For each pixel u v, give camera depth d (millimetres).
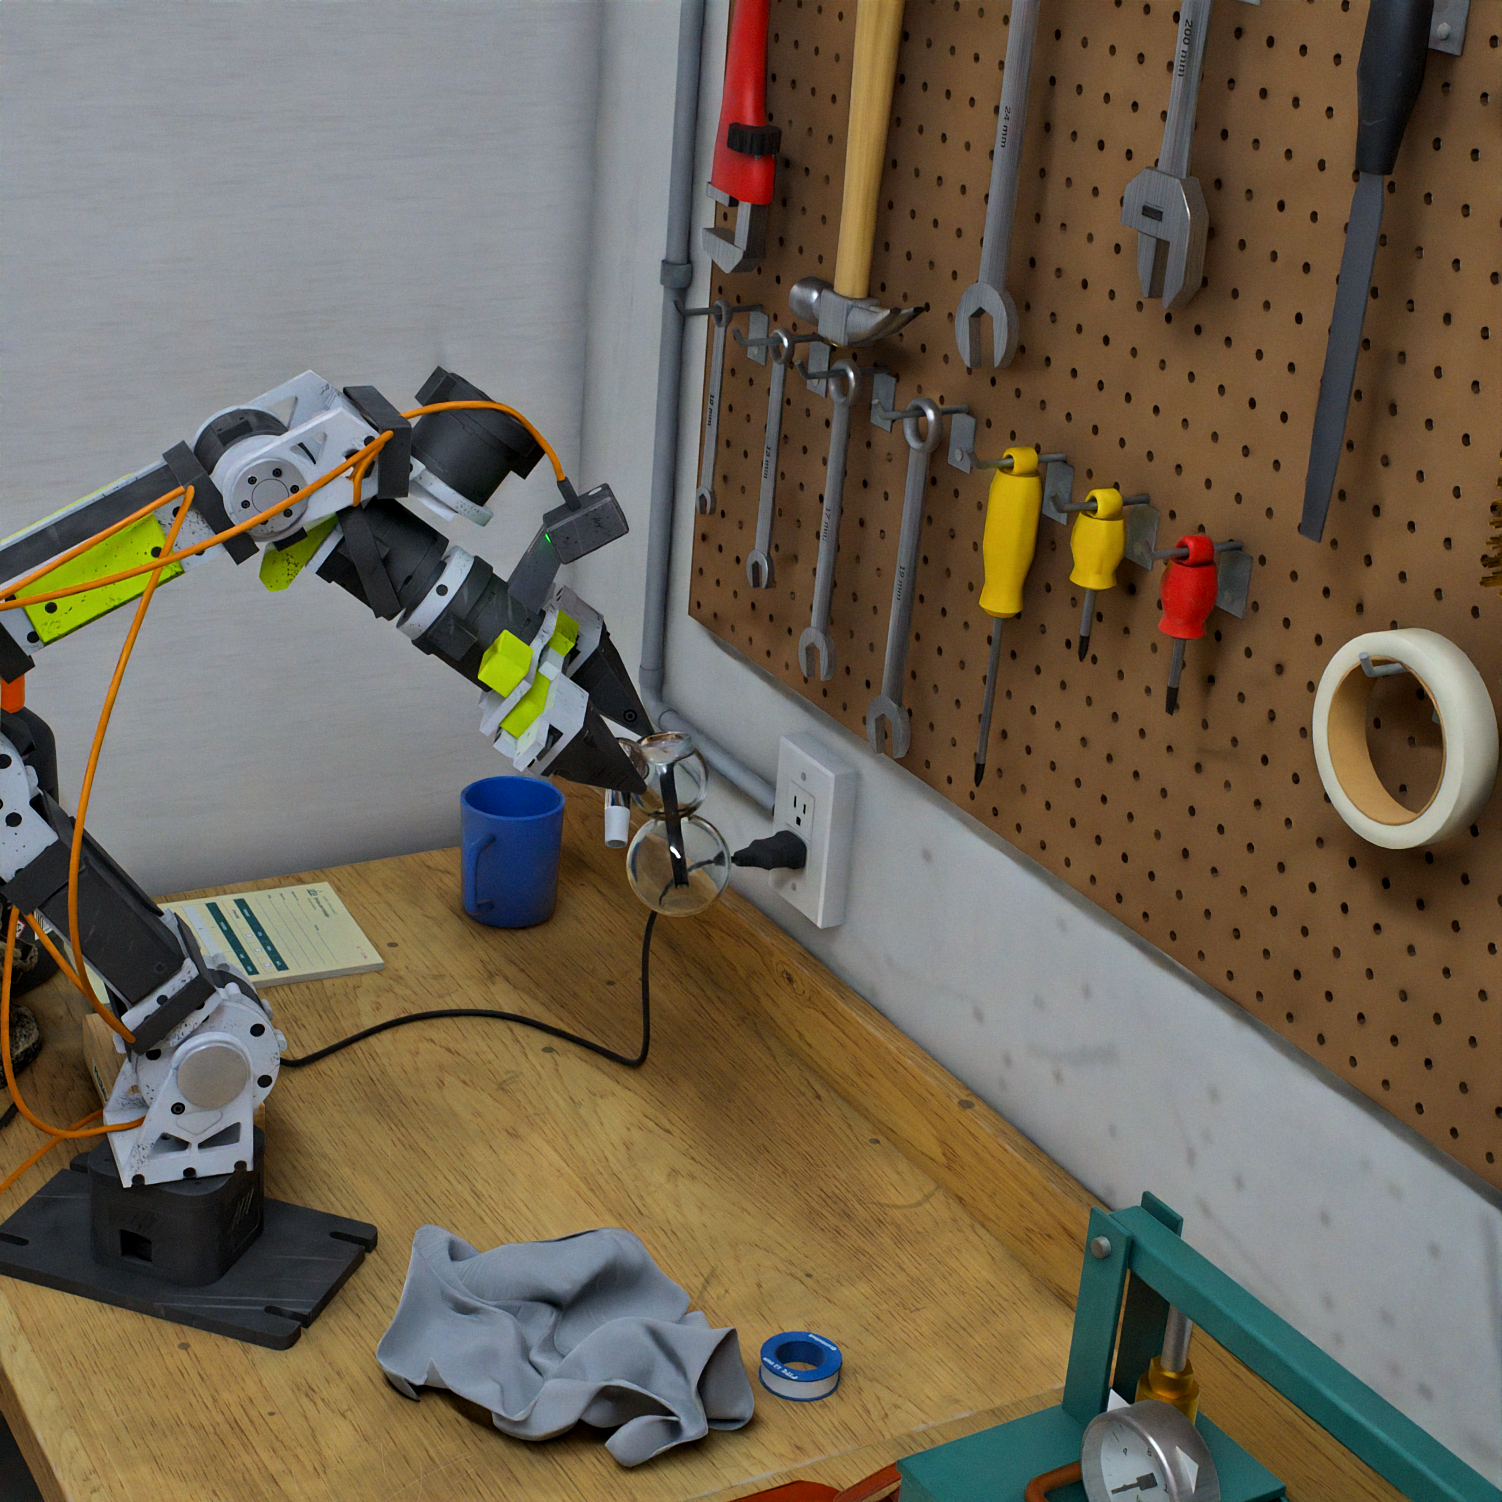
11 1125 1747
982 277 1519
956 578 1653
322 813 2134
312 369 1984
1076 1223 1625
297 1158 1737
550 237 2040
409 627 1490
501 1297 1547
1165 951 1520
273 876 2133
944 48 1585
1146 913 1535
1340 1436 1167
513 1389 1507
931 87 1603
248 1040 1552
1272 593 1396
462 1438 1486
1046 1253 1658
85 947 1485
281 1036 1571
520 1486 1452
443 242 1998
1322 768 1316
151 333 1912
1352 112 1294
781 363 1736
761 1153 1784
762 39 1704
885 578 1725
